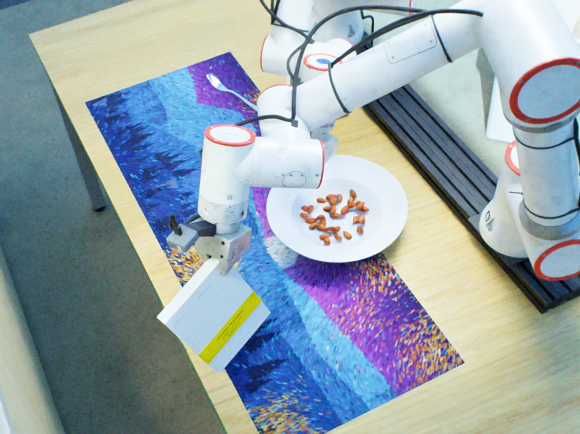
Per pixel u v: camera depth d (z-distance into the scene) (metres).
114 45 2.171
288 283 1.643
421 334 1.552
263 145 1.225
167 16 2.243
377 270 1.654
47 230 2.714
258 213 1.767
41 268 2.612
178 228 1.198
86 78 2.088
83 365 2.374
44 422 1.843
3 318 1.884
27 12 3.517
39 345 2.425
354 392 1.480
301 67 1.631
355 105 1.278
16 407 1.492
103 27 2.224
